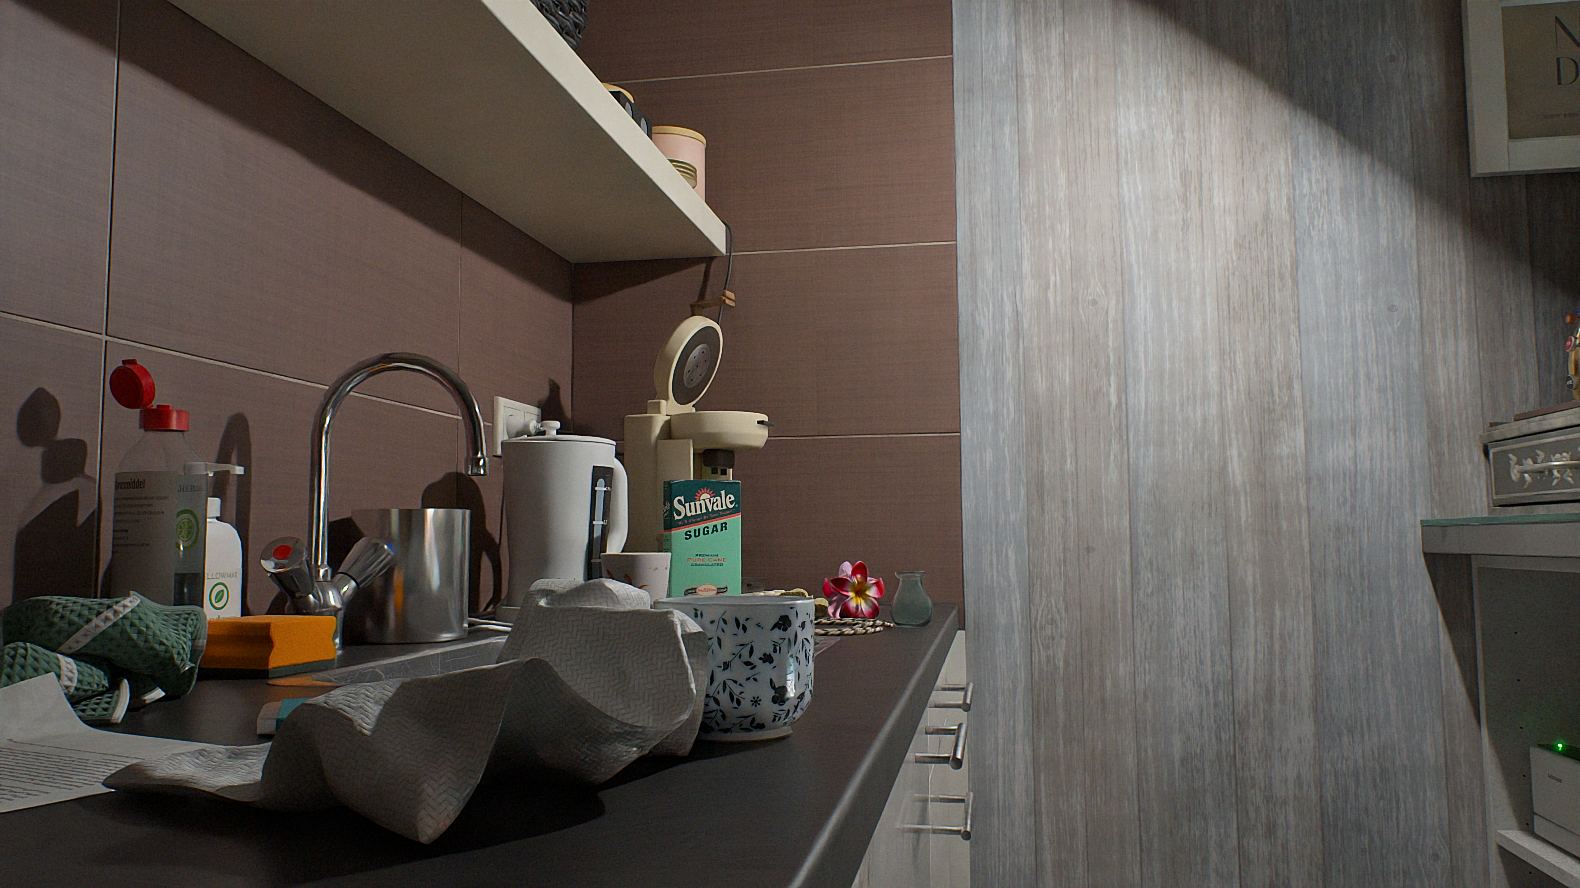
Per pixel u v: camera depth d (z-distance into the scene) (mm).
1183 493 1709
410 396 1367
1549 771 1486
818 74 1862
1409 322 1674
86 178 883
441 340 1447
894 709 691
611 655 503
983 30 1821
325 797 431
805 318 1832
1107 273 1755
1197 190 1742
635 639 503
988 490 1760
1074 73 1790
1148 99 1766
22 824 421
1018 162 1793
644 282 1885
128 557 854
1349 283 1693
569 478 1399
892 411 1796
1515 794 1569
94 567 884
